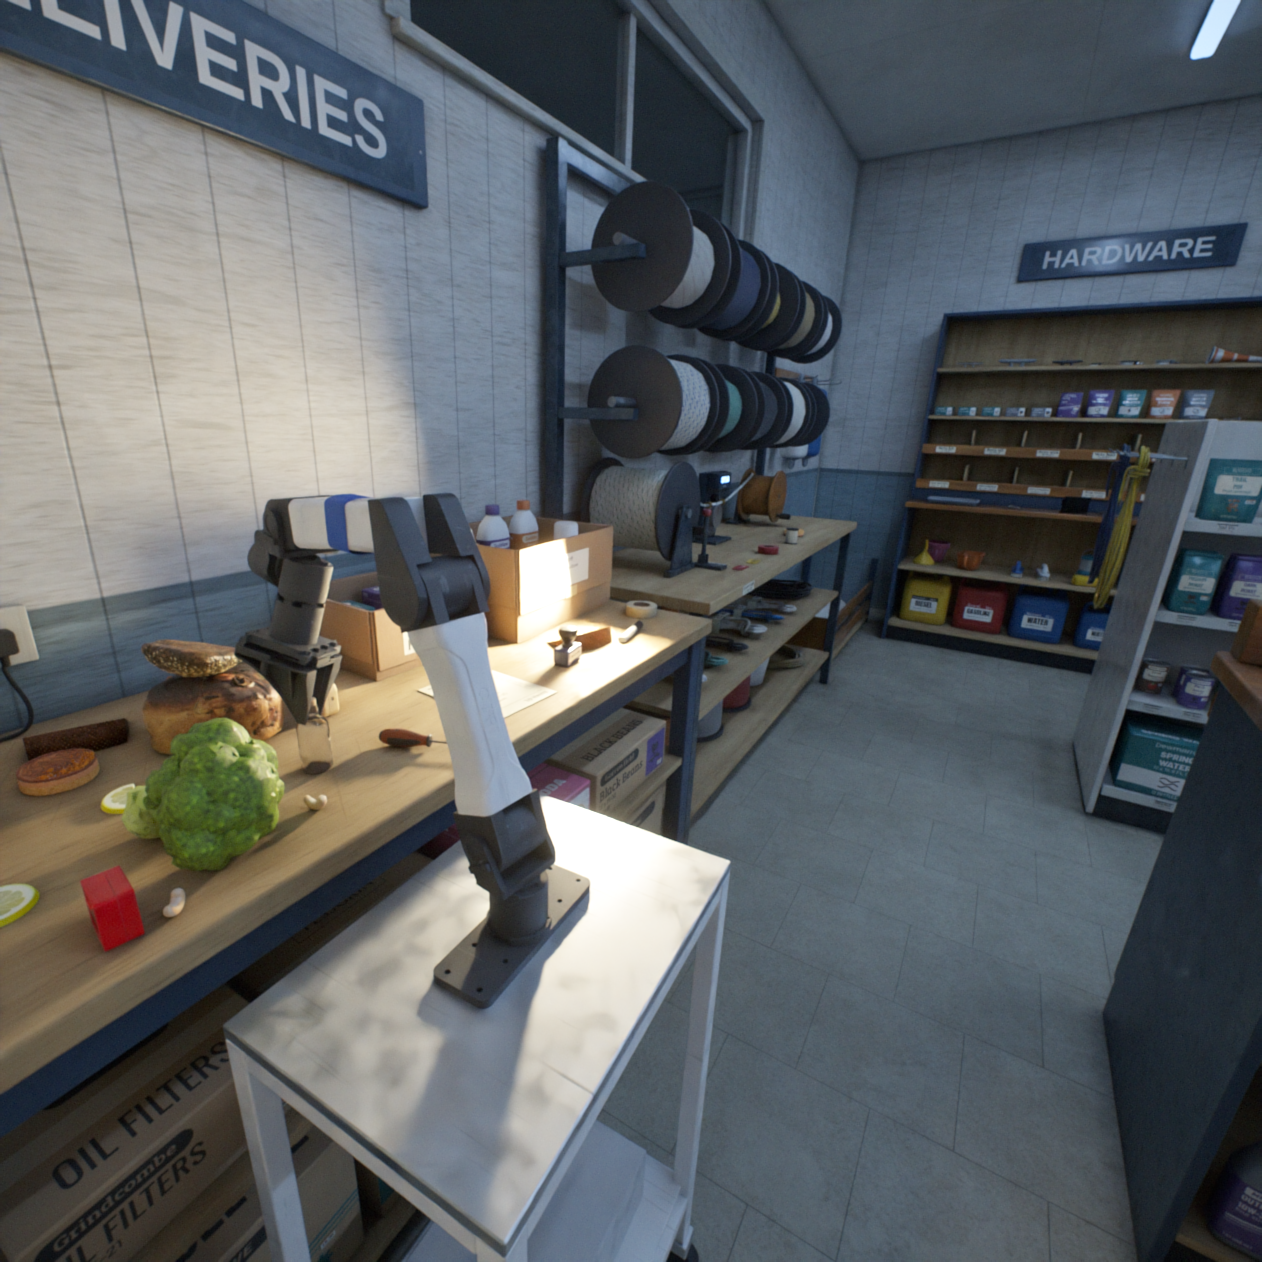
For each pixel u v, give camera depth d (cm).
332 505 68.5
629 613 156.4
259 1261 79.1
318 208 118.1
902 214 395.6
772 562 222.2
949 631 405.4
